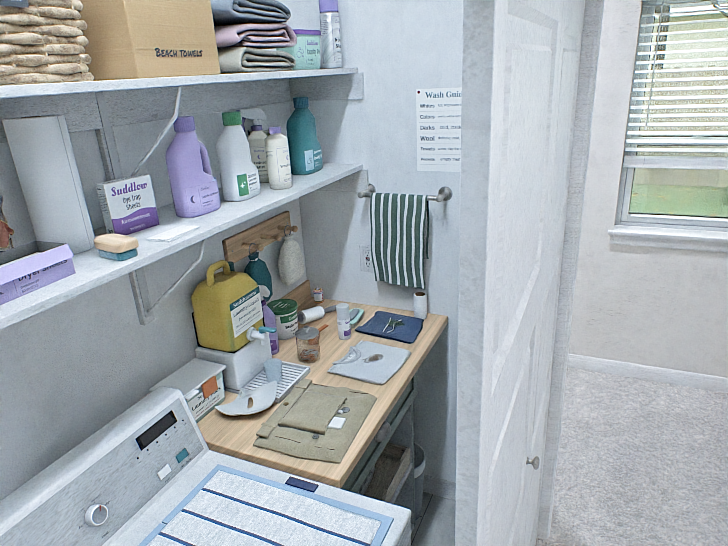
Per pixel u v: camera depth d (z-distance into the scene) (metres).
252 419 1.520
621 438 2.719
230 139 1.456
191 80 1.150
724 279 2.841
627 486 2.415
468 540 0.706
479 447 0.645
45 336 1.224
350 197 2.074
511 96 0.598
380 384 1.648
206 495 1.245
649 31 2.698
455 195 1.897
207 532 1.144
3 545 0.967
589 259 3.092
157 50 1.091
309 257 2.258
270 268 2.040
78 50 0.934
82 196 1.133
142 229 1.278
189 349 1.673
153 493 1.241
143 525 1.179
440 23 1.713
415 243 1.938
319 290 2.236
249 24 1.358
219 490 1.258
